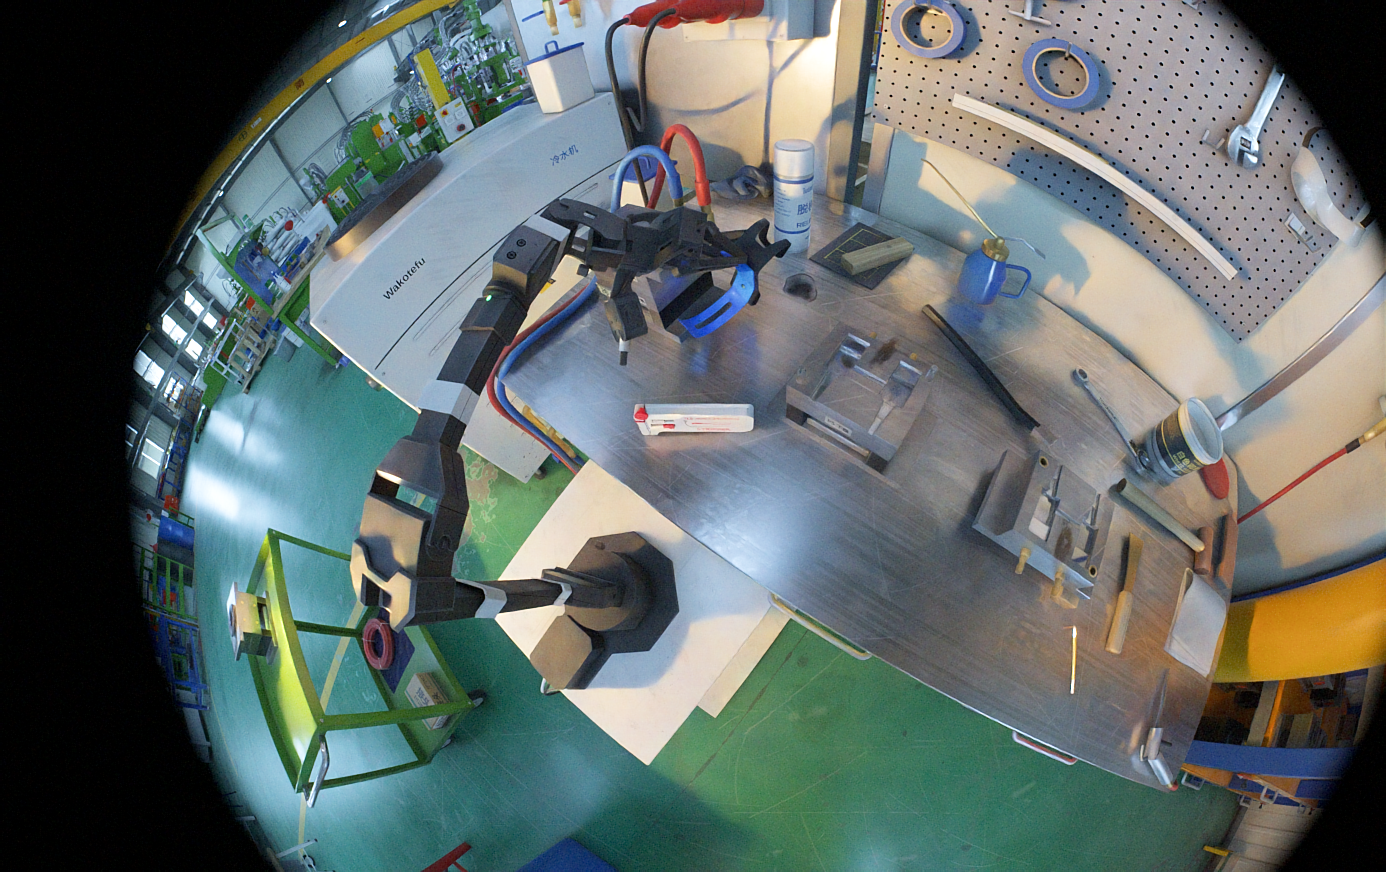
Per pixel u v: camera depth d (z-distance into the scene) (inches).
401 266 19.02
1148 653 14.32
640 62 12.89
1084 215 17.16
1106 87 8.37
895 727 39.73
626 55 21.39
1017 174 17.18
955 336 21.51
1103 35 5.61
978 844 31.31
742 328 22.47
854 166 25.82
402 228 17.10
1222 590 14.99
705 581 23.52
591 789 35.74
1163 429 18.32
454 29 183.16
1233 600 26.27
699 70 21.53
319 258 43.81
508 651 42.66
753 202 28.31
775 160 18.77
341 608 41.90
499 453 41.14
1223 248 9.97
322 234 53.51
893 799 35.69
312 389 65.05
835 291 23.71
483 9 145.96
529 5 14.75
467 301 27.15
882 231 26.64
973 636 15.75
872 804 35.57
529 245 9.08
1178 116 6.45
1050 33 7.59
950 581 16.80
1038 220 19.98
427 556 6.96
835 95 19.68
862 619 16.28
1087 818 29.87
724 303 21.79
